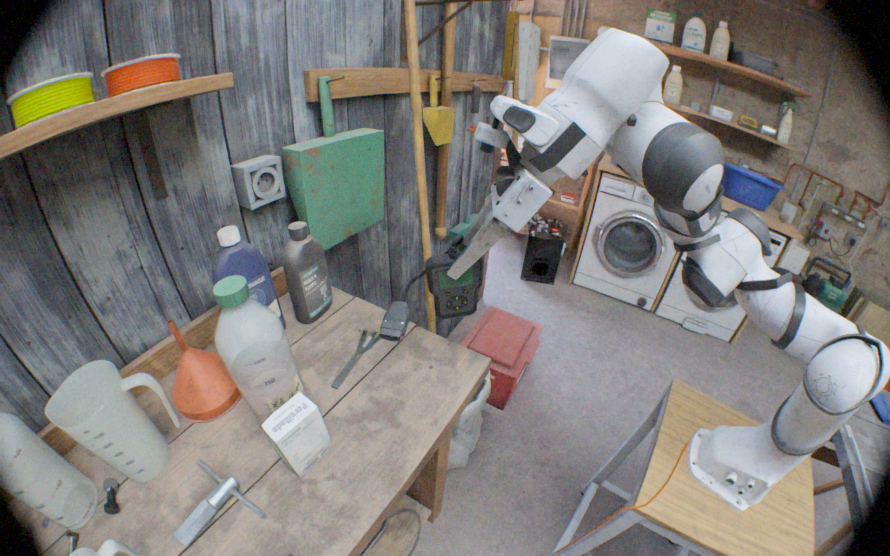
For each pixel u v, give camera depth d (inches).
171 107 14.95
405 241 44.72
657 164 11.07
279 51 19.62
